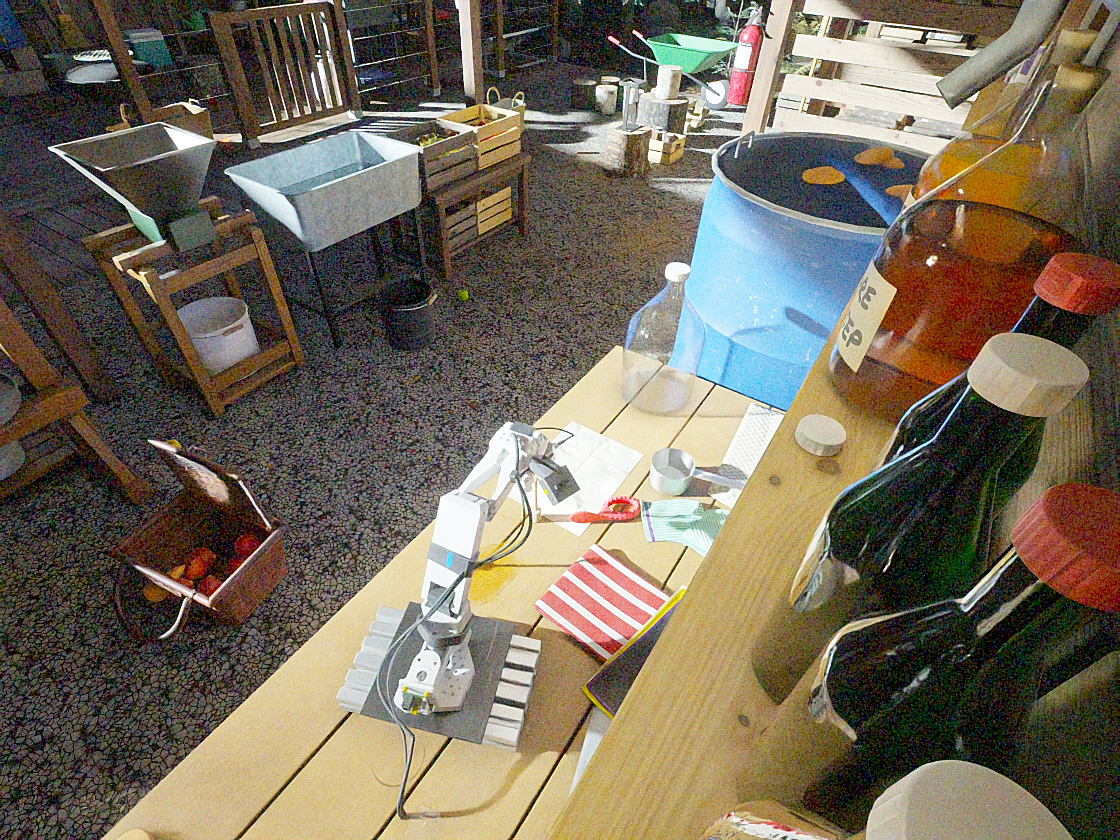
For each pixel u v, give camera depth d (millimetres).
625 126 4432
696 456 1120
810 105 3663
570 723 753
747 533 484
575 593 882
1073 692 295
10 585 1806
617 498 1018
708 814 334
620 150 4463
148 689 1589
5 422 1691
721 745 362
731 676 394
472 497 666
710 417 1206
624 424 1182
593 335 2935
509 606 873
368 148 2857
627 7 7377
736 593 442
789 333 1173
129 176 1834
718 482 1010
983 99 1505
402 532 2002
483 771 708
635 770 350
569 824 329
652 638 830
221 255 2150
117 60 3840
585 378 1290
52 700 1559
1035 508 163
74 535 1950
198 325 2526
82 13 6287
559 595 878
